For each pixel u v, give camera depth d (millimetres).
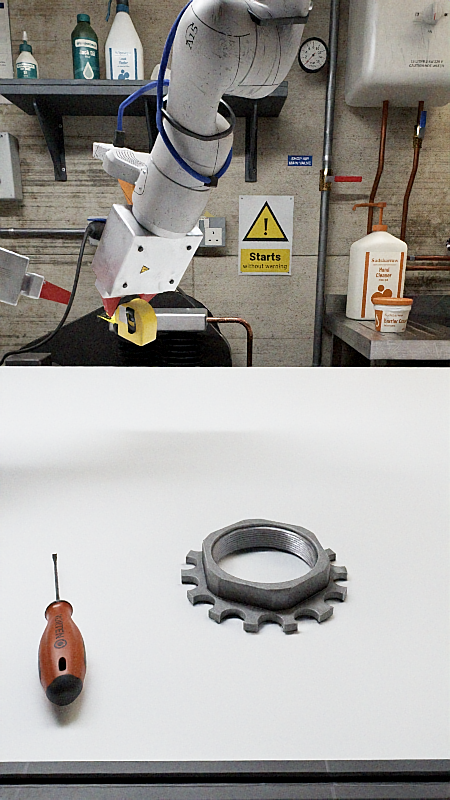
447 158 1591
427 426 766
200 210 549
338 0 1430
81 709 291
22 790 227
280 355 1750
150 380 1031
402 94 1394
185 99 457
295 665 323
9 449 670
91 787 228
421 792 227
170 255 599
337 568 410
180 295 1568
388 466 623
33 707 292
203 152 490
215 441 702
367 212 1631
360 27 1332
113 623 358
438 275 1685
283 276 1680
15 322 1708
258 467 618
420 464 629
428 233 1650
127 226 546
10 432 733
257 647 337
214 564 386
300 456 652
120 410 836
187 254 615
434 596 388
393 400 900
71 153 1574
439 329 1354
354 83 1393
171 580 405
